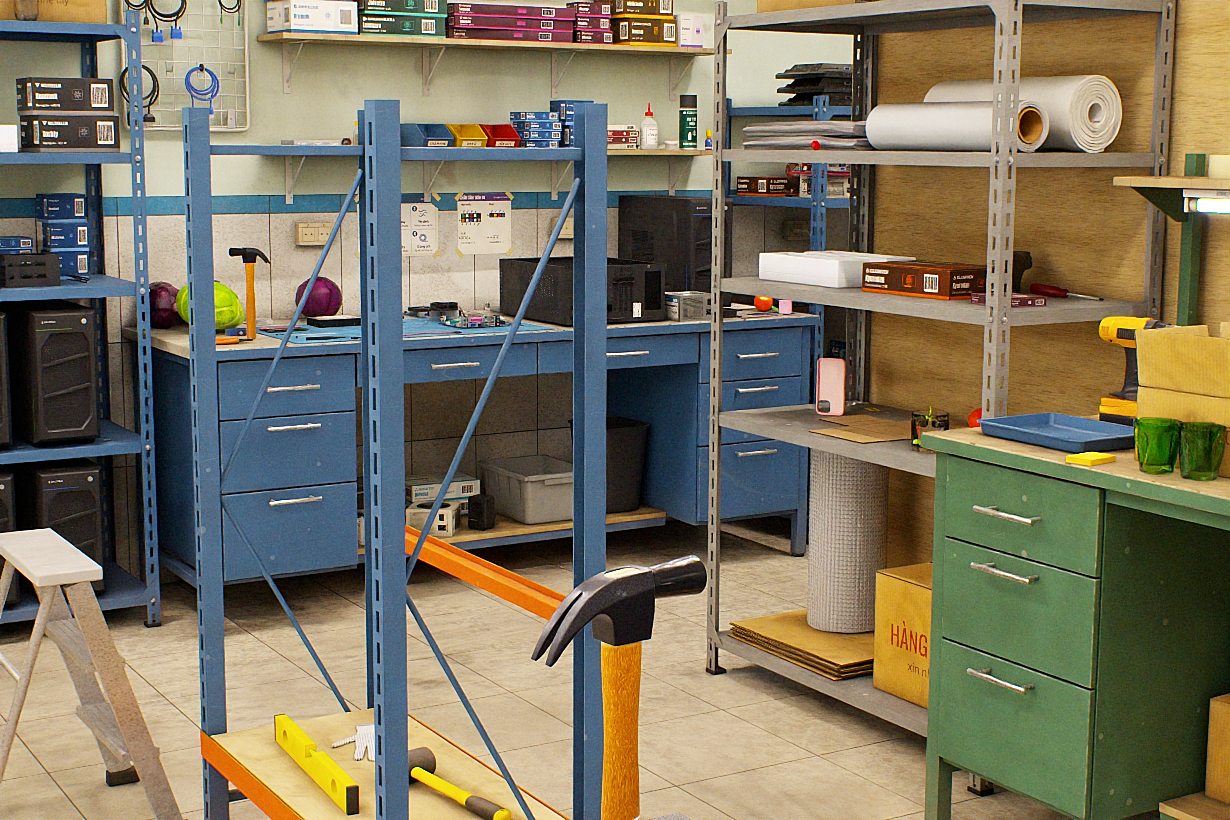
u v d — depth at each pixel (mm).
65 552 3667
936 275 4158
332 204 5975
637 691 1177
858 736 4379
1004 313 3837
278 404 5187
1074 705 3380
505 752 4252
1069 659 3382
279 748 3493
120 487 5728
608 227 6539
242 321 5502
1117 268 4204
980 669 3598
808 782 4063
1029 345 4472
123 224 5624
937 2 3918
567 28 6139
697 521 6034
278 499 5225
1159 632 3418
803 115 6915
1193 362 3222
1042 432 3669
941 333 4751
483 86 6205
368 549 3739
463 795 3175
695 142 6444
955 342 4706
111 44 5532
